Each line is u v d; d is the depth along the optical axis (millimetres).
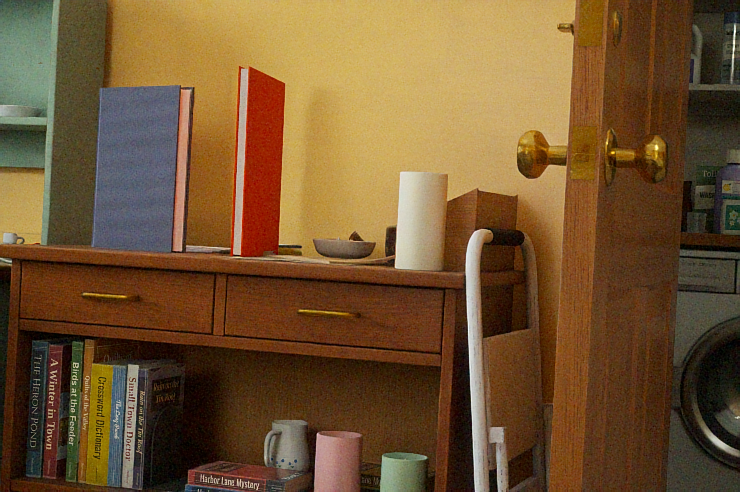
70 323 2329
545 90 2471
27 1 2793
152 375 2339
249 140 2276
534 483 2350
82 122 2676
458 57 2526
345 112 2600
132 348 2492
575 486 1457
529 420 2338
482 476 2062
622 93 1604
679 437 4139
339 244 2442
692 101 4808
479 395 2065
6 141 2808
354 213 2592
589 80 1455
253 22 2665
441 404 2105
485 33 2509
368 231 2582
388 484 2185
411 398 2493
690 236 4108
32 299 2351
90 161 2711
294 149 2634
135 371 2336
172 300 2261
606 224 1523
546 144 1522
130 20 2756
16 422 2374
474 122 2515
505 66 2496
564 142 2458
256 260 2192
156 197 2390
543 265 2470
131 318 2287
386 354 2137
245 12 2671
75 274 2323
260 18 2660
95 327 2312
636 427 1909
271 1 2653
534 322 2424
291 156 2636
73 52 2633
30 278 2353
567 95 2457
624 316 1753
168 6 2728
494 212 2298
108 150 2471
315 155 2620
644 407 2009
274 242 2469
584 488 1474
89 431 2362
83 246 2489
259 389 2594
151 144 2401
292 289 2189
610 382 1634
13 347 2363
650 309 2030
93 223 2495
